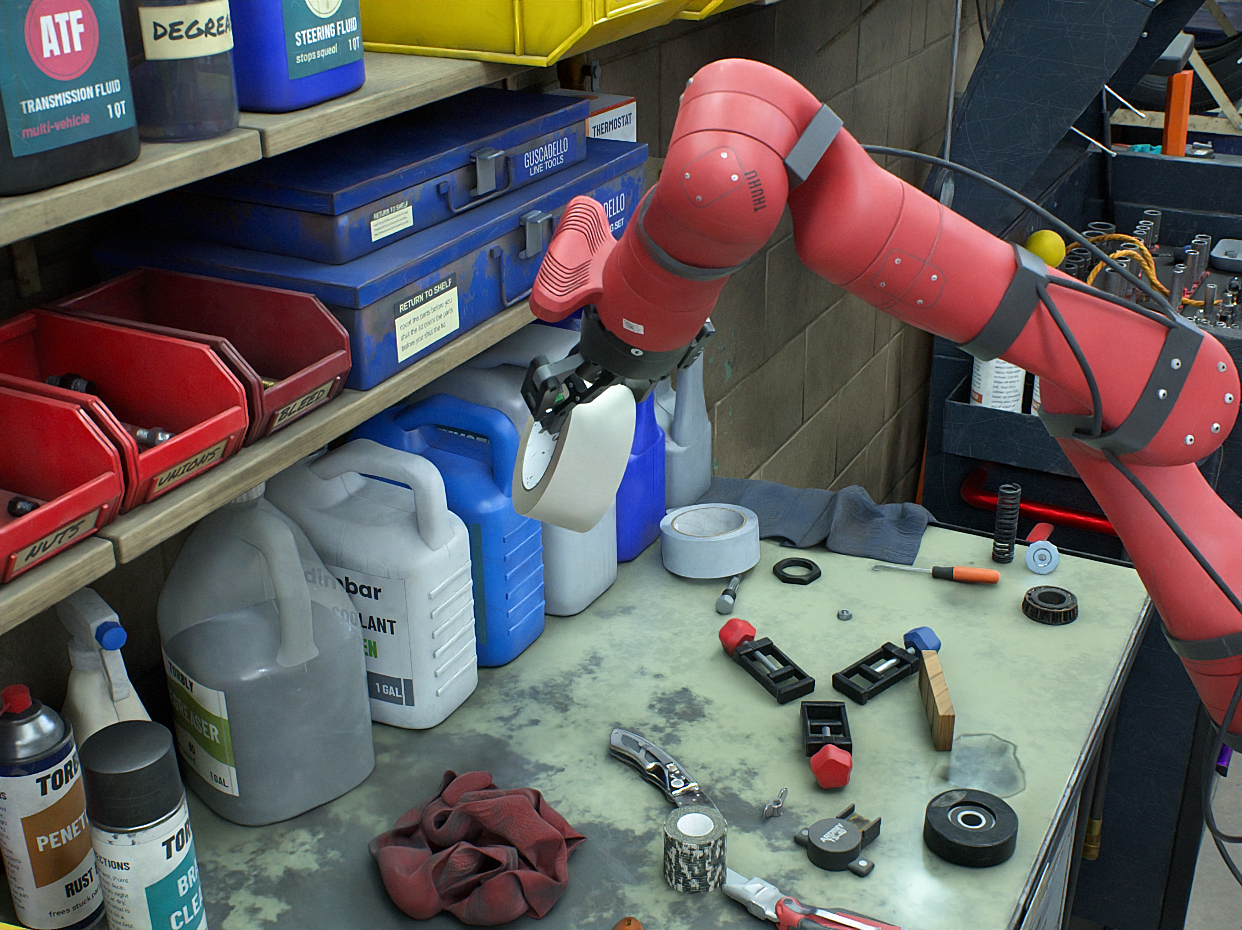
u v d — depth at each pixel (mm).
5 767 1109
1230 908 2571
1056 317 866
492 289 1245
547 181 1329
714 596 1651
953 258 859
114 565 911
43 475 932
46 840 1140
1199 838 2161
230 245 1161
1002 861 1250
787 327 2728
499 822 1225
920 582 1674
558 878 1208
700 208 808
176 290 1130
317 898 1223
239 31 972
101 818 1037
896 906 1207
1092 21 1842
